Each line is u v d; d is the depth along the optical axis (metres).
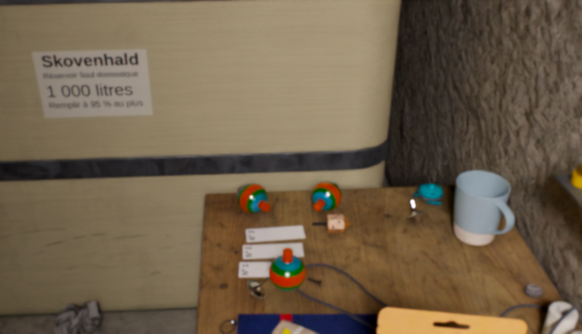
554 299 0.837
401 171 1.732
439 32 1.364
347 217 1.002
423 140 1.514
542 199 0.909
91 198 1.239
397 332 0.543
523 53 0.956
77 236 1.283
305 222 0.989
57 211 1.248
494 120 1.078
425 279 0.872
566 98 0.833
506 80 1.022
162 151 1.197
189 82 1.129
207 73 1.123
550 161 0.888
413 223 0.988
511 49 0.998
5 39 1.064
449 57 1.306
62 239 1.284
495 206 0.890
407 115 1.656
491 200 0.883
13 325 1.329
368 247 0.935
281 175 1.244
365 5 1.081
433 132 1.429
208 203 1.034
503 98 1.035
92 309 1.322
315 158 1.225
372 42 1.123
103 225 1.274
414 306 0.825
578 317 0.816
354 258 0.912
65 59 1.090
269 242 0.944
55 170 1.196
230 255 0.916
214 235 0.958
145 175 1.216
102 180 1.220
